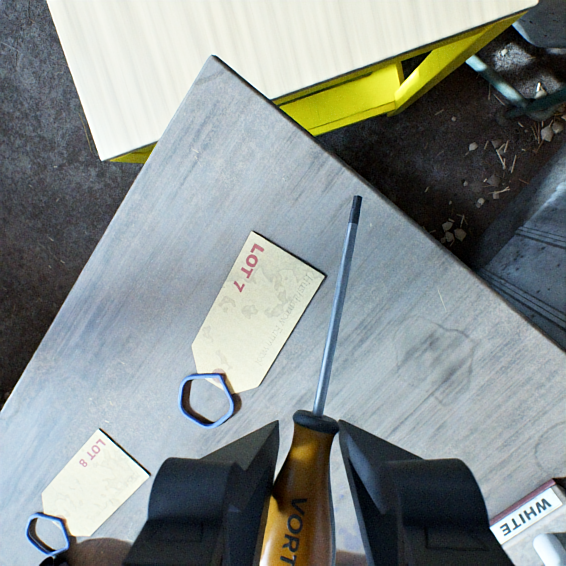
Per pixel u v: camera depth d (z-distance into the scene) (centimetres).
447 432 25.3
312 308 24.7
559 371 23.3
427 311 23.6
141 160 49.5
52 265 117.5
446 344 23.9
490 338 23.4
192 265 25.2
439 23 34.6
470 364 24.0
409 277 23.3
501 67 88.4
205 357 26.5
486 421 24.7
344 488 27.4
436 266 22.9
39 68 104.3
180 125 23.3
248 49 37.4
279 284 24.5
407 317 23.9
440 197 96.8
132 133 41.0
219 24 37.3
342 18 35.6
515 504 25.6
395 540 11.2
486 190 94.9
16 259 118.9
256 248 24.2
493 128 91.5
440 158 94.8
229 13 36.9
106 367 28.0
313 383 25.9
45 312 121.7
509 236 84.9
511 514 25.2
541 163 91.7
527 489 25.3
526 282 69.5
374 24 35.3
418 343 24.2
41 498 31.9
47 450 30.7
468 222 96.9
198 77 22.5
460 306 23.3
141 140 41.0
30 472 31.5
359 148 97.0
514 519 24.8
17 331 125.0
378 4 34.9
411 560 7.6
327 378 14.9
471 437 25.1
